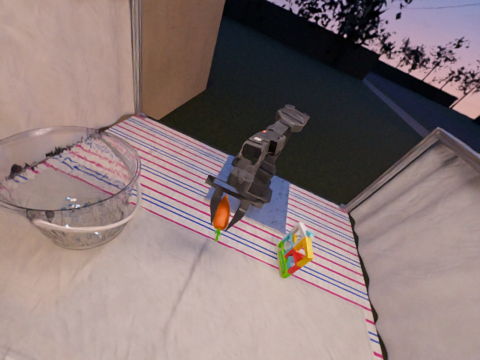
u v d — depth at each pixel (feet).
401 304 2.307
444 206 2.304
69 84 2.362
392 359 2.145
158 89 7.324
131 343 1.601
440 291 2.002
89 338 1.542
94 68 2.648
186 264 2.176
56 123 2.457
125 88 3.352
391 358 2.163
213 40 10.232
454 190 2.302
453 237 2.116
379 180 3.297
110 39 2.661
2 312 1.485
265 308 2.133
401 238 2.645
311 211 3.545
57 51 2.093
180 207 2.671
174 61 7.540
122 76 3.184
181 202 2.733
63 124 2.520
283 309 2.189
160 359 1.579
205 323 1.860
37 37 1.888
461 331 1.731
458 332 1.747
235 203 2.991
